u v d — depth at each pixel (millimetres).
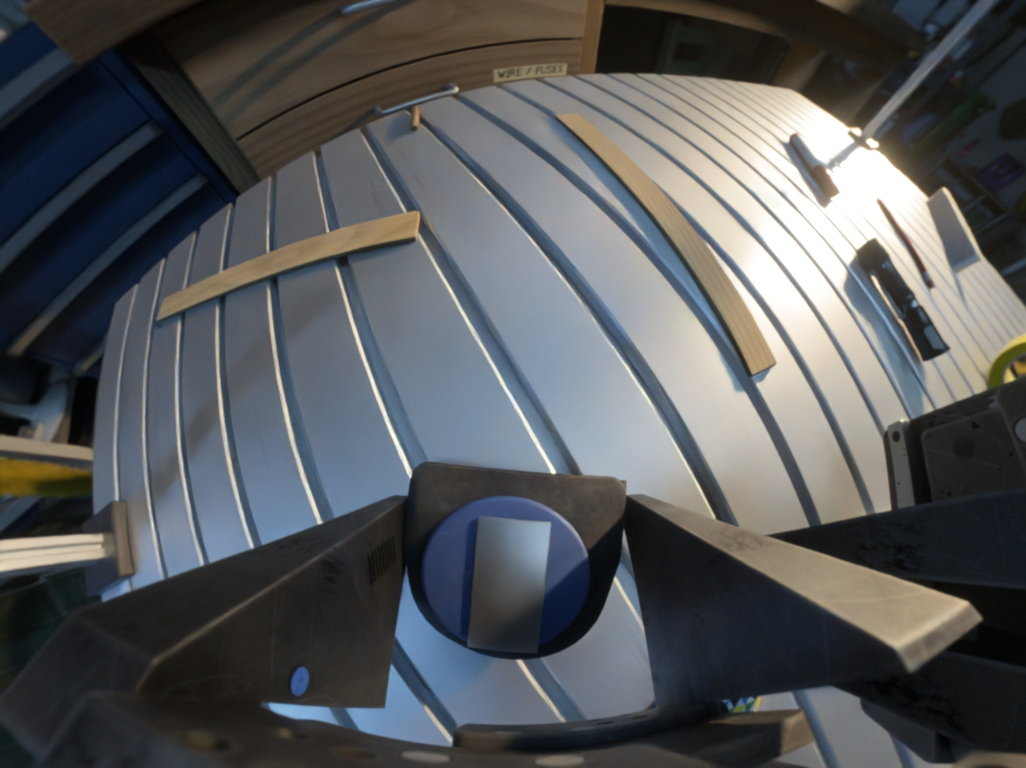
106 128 155
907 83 182
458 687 105
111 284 294
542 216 178
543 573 87
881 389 141
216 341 161
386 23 194
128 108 157
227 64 151
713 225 179
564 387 145
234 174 268
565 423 141
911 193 248
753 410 140
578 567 89
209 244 197
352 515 77
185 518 125
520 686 105
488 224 176
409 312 159
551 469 135
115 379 158
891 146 873
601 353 150
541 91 248
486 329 168
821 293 165
